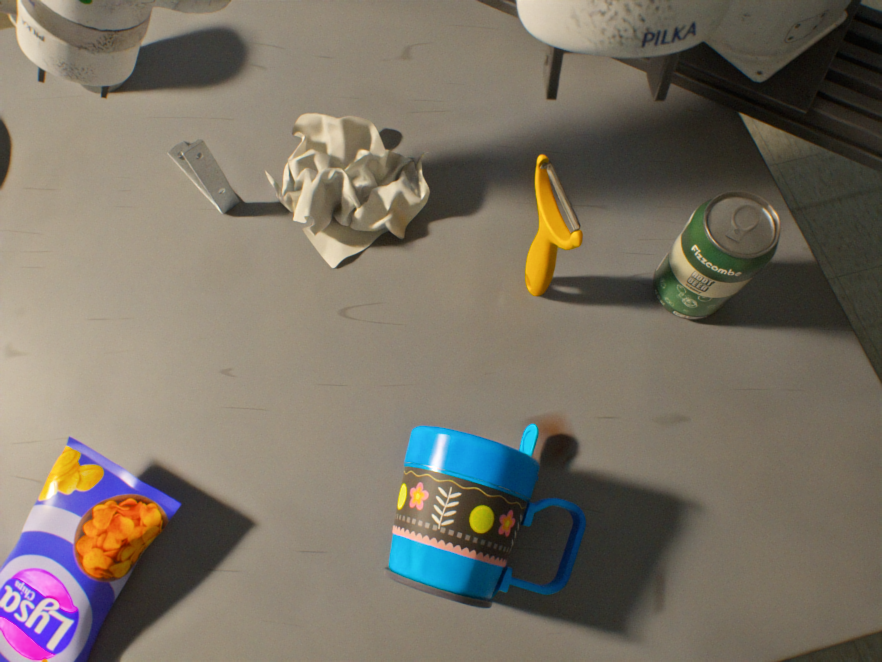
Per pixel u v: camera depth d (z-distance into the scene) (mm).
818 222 1419
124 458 528
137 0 388
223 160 631
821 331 552
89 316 575
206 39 688
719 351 548
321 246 593
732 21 572
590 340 555
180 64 676
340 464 522
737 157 618
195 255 594
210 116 651
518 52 671
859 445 517
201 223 606
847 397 531
